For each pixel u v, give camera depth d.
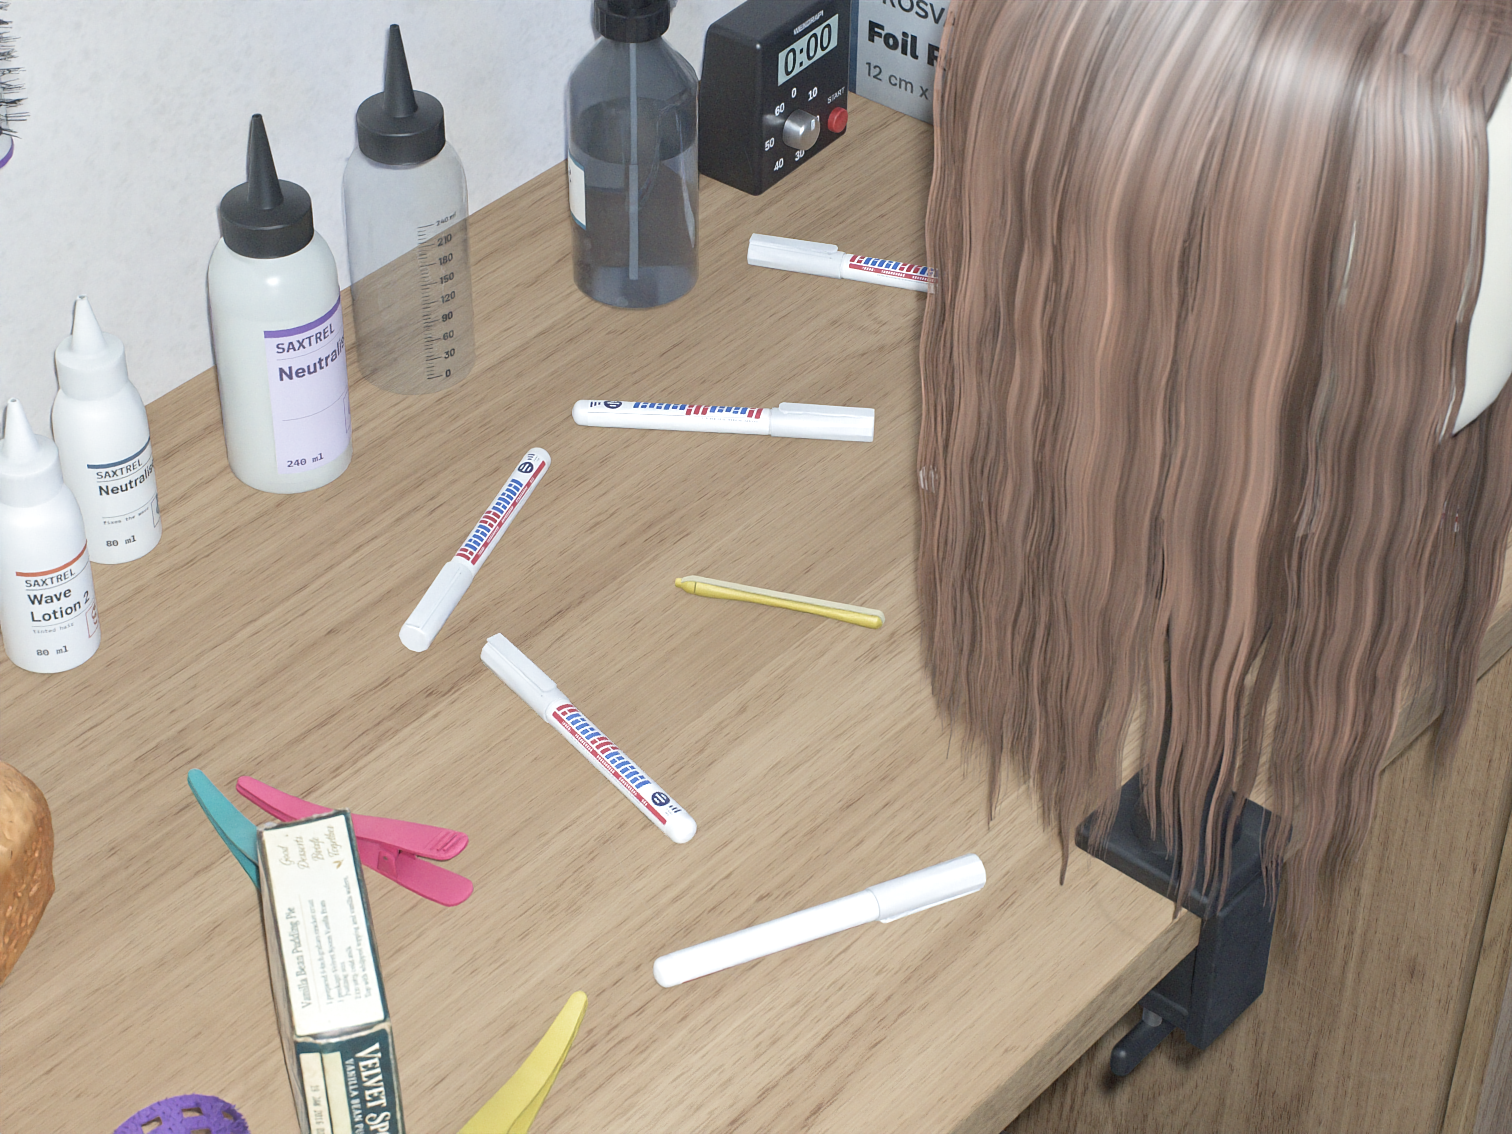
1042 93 1.041
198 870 1.285
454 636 1.395
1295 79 0.994
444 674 1.376
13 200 1.400
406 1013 1.228
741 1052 1.214
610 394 1.530
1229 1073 1.908
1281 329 1.032
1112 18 1.016
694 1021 1.226
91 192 1.434
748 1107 1.194
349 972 1.121
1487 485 1.155
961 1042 1.219
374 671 1.377
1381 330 1.026
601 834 1.303
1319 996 1.822
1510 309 1.061
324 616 1.404
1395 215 1.004
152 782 1.323
